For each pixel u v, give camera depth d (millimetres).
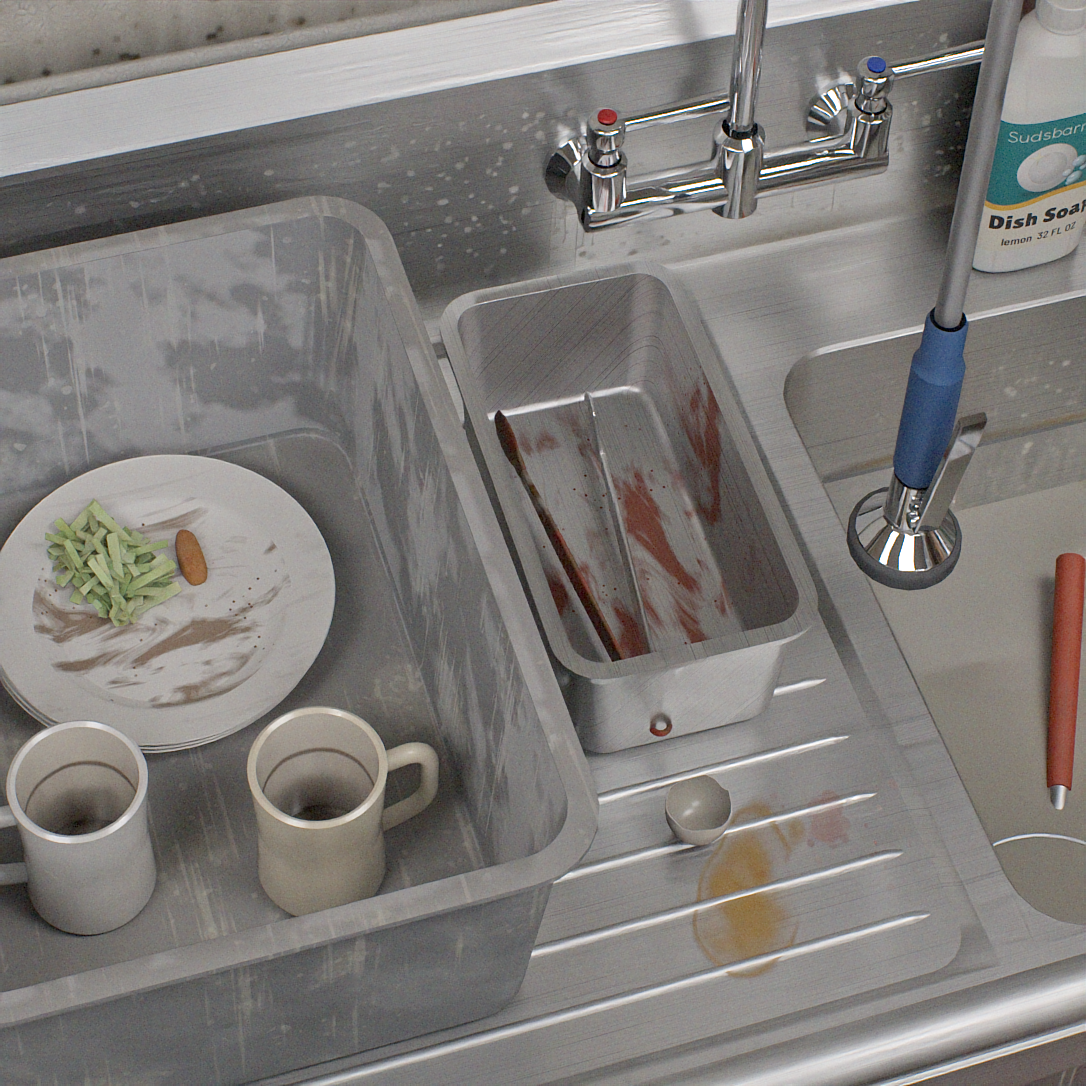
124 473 1812
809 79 1903
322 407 1862
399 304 1715
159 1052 1491
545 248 1937
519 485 1858
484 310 1831
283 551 1779
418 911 1432
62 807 1636
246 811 1678
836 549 1829
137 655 1734
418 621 1744
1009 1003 1575
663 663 1639
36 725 1712
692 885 1663
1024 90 1882
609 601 1797
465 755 1675
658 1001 1610
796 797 1707
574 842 1464
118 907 1603
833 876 1671
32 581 1755
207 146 1771
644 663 1639
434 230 1890
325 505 1837
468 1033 1591
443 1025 1579
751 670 1692
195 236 1747
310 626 1736
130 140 1751
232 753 1705
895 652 1775
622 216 1852
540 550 1823
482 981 1550
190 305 1777
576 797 1482
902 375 1995
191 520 1804
